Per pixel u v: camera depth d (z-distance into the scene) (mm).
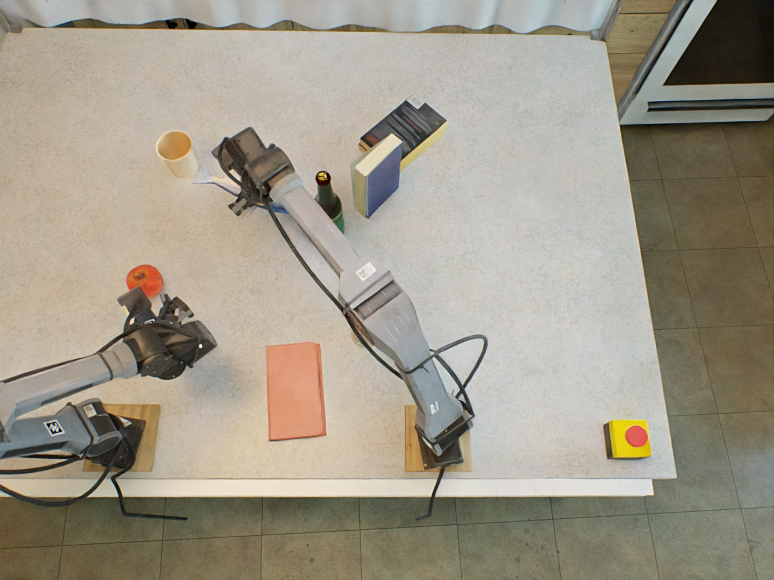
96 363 909
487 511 1944
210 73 1518
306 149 1445
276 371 1233
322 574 1868
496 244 1367
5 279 1312
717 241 2305
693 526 1941
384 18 1550
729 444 2035
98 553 1875
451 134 1469
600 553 1906
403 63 1542
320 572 1870
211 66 1526
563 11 1554
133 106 1478
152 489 1169
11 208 1373
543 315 1309
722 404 2083
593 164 1447
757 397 2094
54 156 1423
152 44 1547
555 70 1544
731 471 2004
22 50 1531
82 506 1923
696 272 2257
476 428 1220
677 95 2256
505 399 1242
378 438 1209
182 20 1895
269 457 1192
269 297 1310
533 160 1447
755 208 2360
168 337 1013
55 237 1350
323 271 1334
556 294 1327
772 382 2114
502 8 1545
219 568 1868
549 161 1447
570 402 1243
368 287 908
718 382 2110
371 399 1236
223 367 1253
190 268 1330
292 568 1872
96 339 1269
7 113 1463
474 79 1529
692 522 1945
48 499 1928
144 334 963
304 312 1300
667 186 2387
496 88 1520
